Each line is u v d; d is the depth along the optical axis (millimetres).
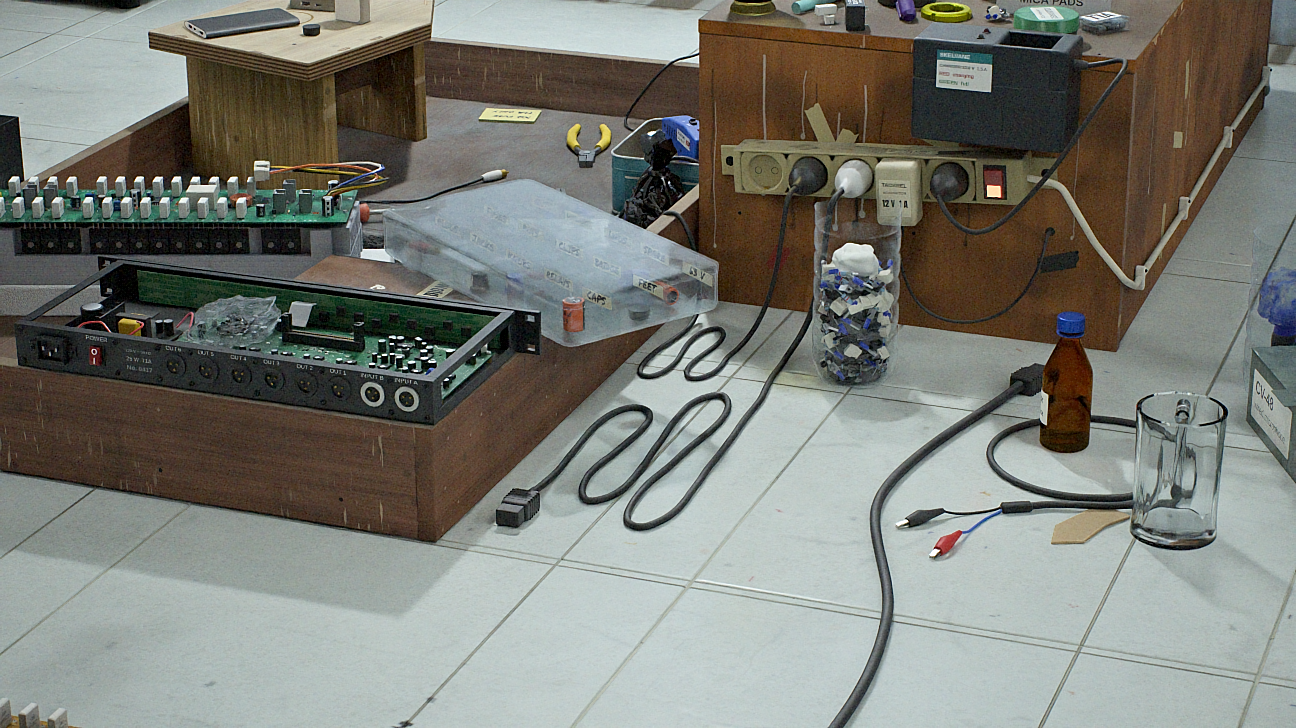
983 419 2897
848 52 3062
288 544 2618
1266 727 2284
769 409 2924
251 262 3060
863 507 2692
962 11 3103
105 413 2704
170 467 2698
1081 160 3009
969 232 2978
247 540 2626
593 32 4370
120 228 3057
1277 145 3797
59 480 2758
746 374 3016
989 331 3120
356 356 2717
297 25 3494
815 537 2629
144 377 2677
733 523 2658
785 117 3117
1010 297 3096
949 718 2300
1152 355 3066
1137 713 2307
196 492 2698
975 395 2959
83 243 3065
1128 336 3121
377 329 2787
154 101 4015
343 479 2629
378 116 3722
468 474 2667
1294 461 2738
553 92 3831
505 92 3858
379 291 2786
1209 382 2991
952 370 3026
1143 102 3032
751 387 2981
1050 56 2898
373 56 3426
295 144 3446
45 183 3288
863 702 2326
